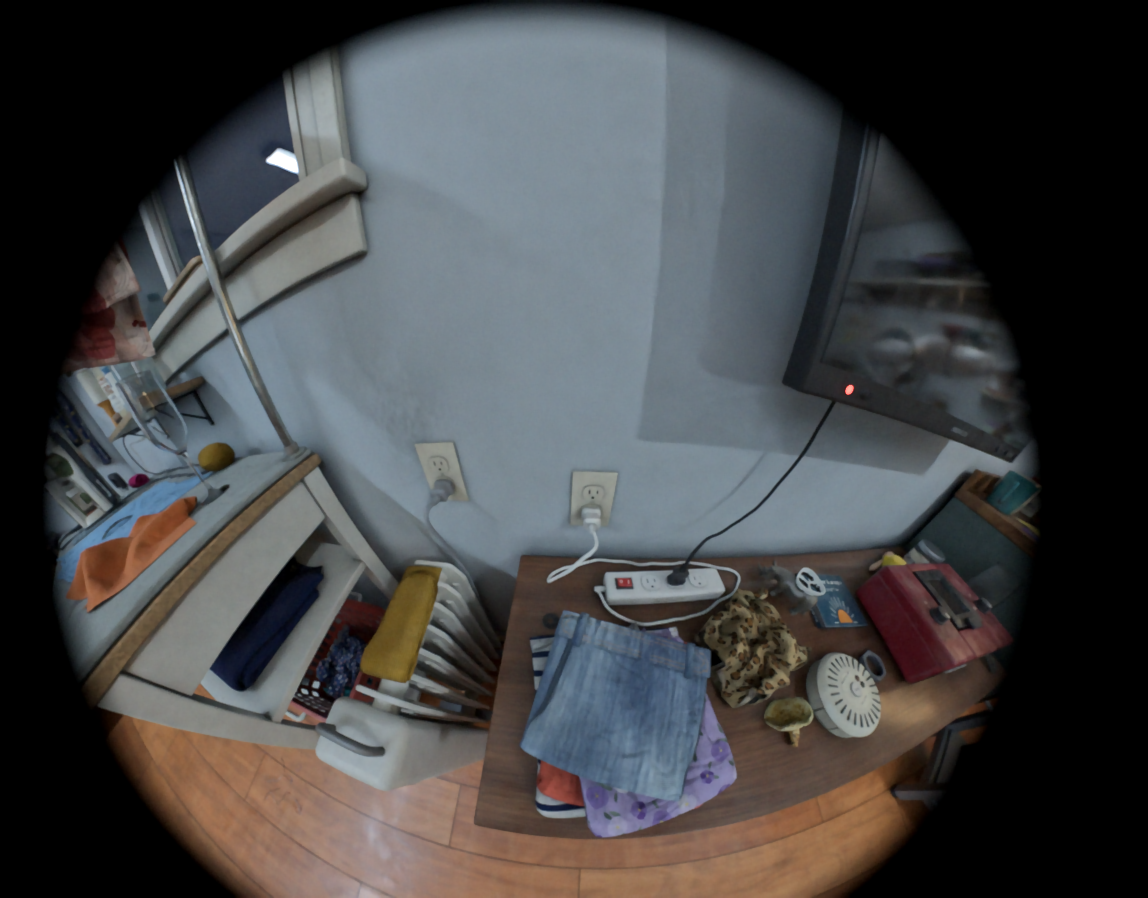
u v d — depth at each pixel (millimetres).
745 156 91
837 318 101
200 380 258
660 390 271
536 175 137
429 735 281
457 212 162
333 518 400
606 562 451
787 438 278
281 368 270
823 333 112
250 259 150
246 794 295
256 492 243
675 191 131
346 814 362
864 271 73
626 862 312
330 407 317
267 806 297
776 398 246
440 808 432
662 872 275
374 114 82
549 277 205
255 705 218
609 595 365
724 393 259
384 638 328
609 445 329
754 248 148
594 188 142
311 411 322
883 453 248
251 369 217
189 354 218
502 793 185
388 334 248
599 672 242
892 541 382
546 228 172
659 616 357
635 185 135
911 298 66
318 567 455
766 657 247
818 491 326
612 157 119
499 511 432
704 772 153
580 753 173
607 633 275
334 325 235
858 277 77
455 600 463
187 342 203
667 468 342
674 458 330
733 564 418
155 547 140
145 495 279
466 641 517
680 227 154
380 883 235
